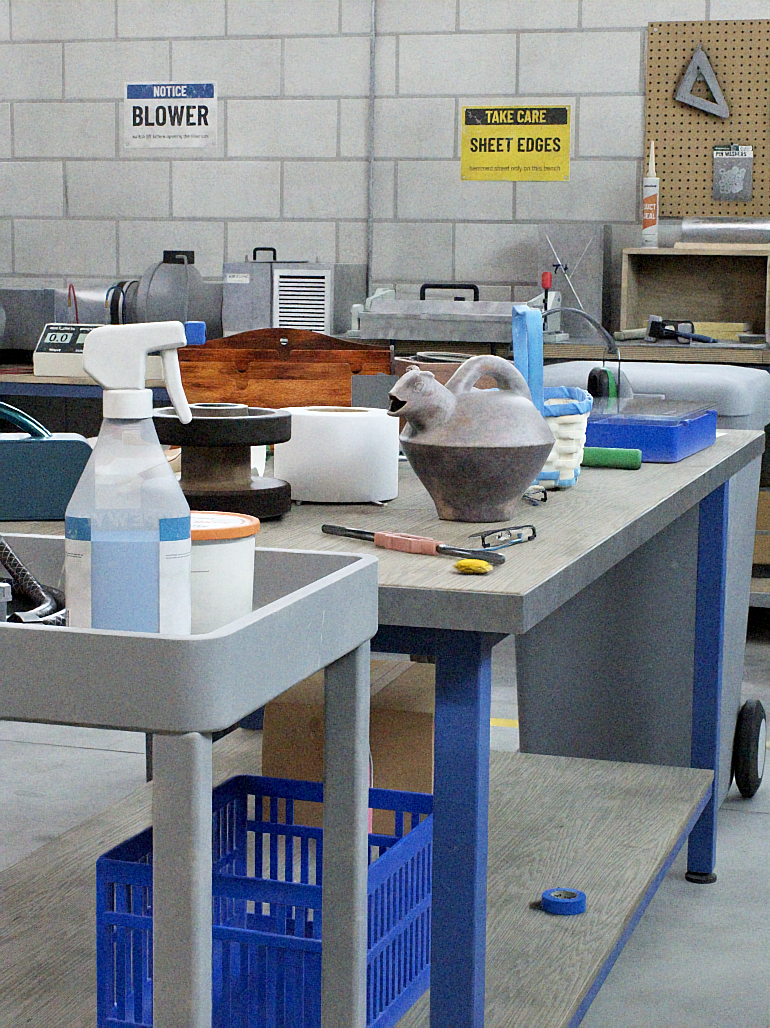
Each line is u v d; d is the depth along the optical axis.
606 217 6.366
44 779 4.186
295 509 2.375
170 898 1.406
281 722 3.122
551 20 6.344
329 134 6.613
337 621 1.639
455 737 1.906
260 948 2.184
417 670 3.359
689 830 3.288
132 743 4.498
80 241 6.932
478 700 1.895
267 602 1.792
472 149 6.466
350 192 6.614
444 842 1.922
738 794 4.137
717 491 3.460
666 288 6.300
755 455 3.400
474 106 6.447
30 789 4.108
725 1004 2.979
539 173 6.409
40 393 6.281
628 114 6.306
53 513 2.245
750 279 6.217
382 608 1.857
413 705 3.104
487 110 6.436
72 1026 2.326
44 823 3.868
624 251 6.125
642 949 3.210
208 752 1.406
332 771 1.772
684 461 2.978
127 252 6.882
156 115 6.784
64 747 4.455
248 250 6.748
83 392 6.235
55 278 6.979
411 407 2.225
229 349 3.074
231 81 6.694
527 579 1.890
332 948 1.793
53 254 6.969
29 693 1.416
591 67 6.323
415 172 6.538
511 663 5.422
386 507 2.404
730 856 3.711
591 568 2.104
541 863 2.968
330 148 6.617
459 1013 1.939
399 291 6.603
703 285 6.264
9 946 2.589
